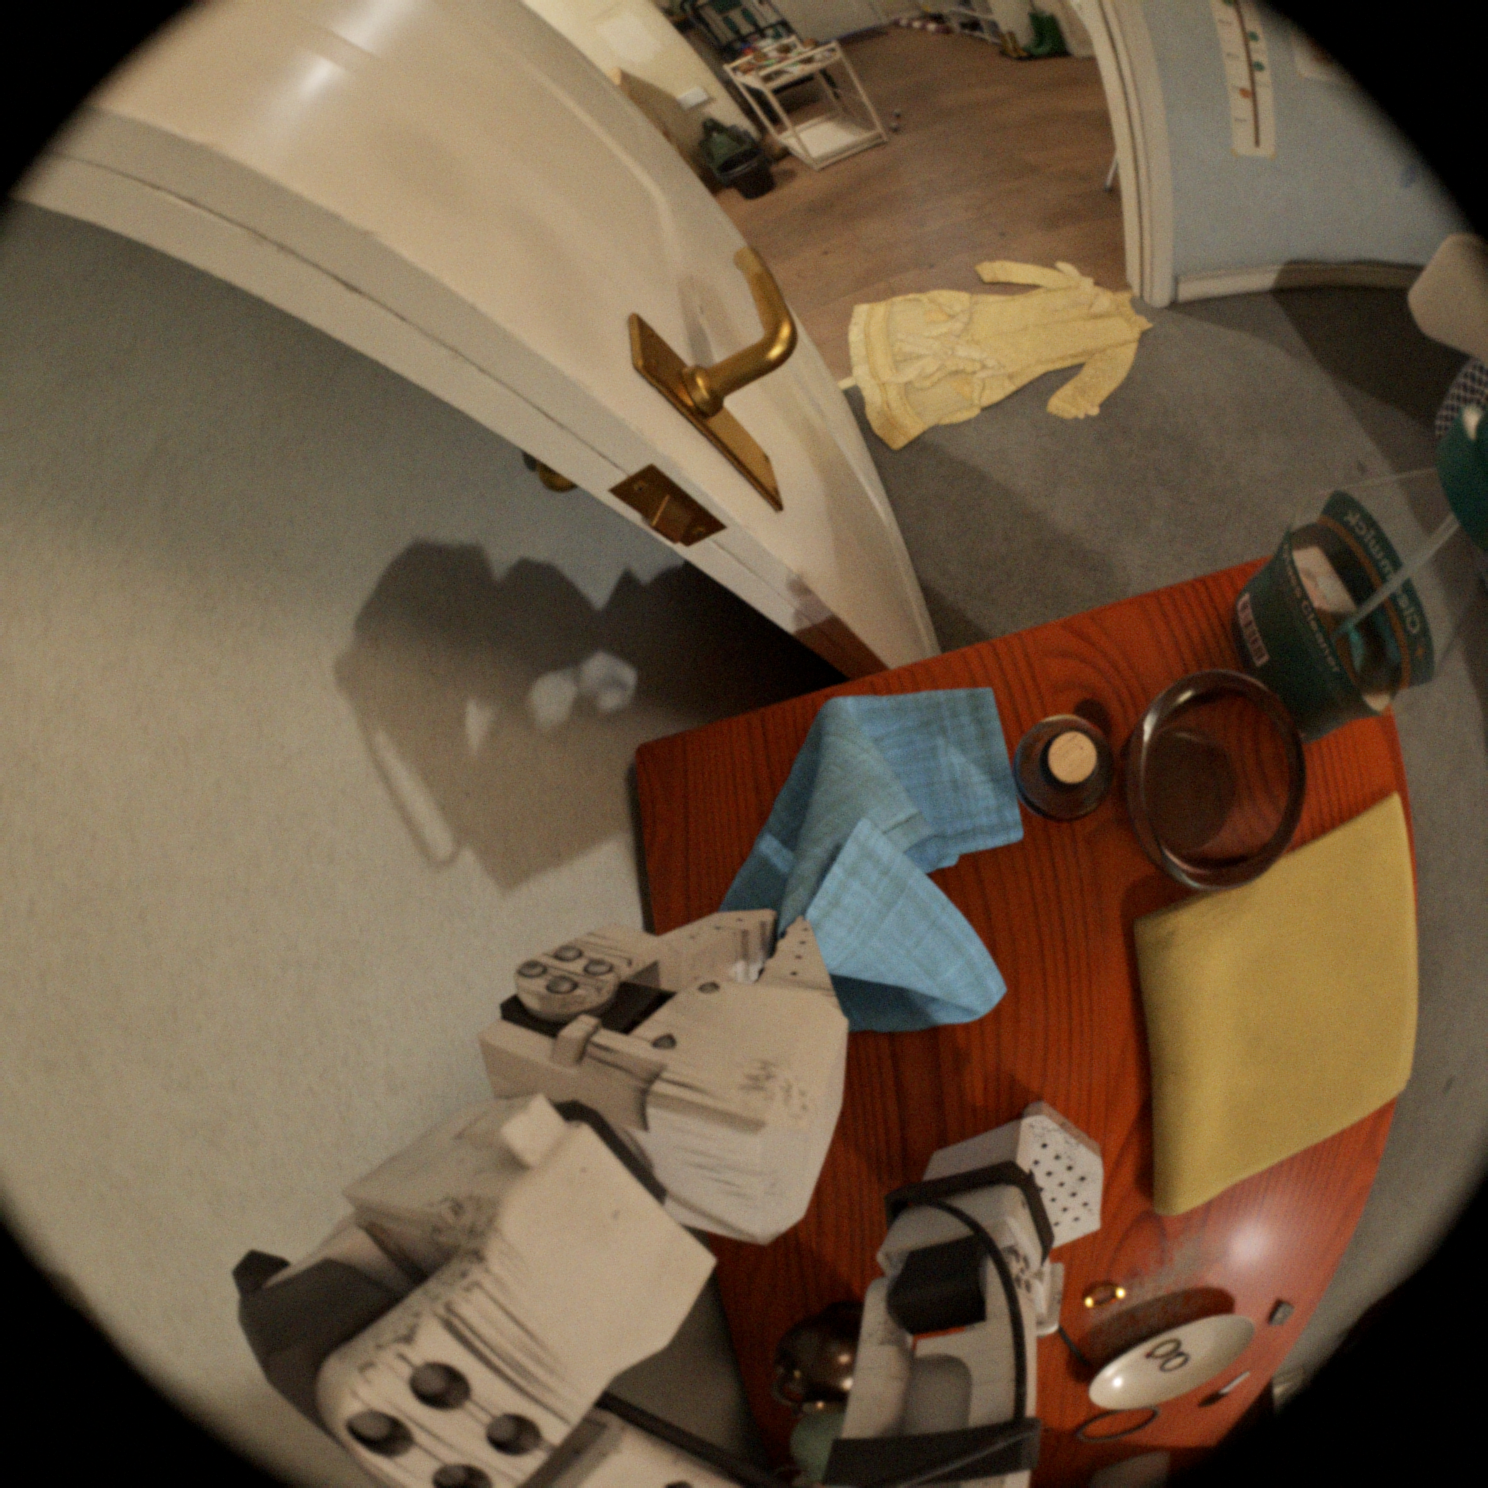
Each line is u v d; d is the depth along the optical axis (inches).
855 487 28.58
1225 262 27.11
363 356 9.53
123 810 4.38
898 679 11.06
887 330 51.86
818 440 22.52
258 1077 4.92
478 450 12.72
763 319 8.12
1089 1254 5.96
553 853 12.04
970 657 10.36
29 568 2.98
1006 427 43.93
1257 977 6.01
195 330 5.41
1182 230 25.76
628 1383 6.54
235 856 5.94
